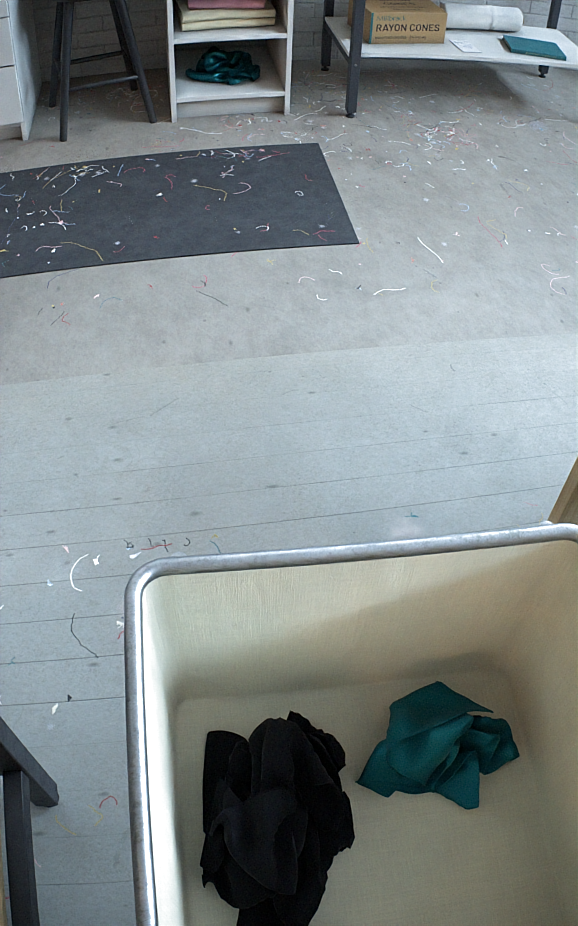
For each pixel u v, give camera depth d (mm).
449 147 2572
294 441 1690
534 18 2986
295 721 842
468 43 2652
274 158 2451
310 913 706
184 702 891
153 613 707
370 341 1901
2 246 2119
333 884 757
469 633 842
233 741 841
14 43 2269
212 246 2123
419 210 2290
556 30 2889
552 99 2941
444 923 727
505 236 2227
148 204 2257
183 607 722
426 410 1762
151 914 478
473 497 1610
